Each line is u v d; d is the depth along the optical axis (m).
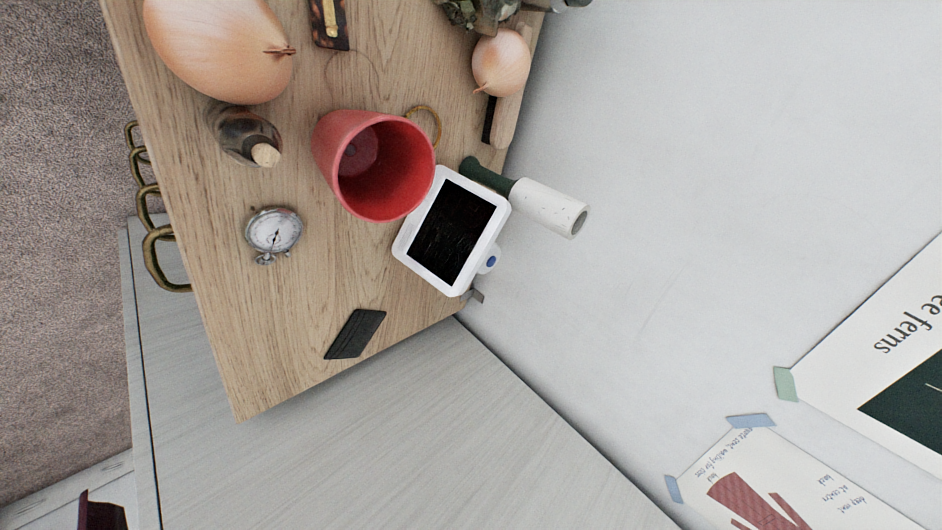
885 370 0.302
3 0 0.579
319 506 0.405
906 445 0.303
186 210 0.261
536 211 0.388
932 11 0.244
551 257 0.550
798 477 0.369
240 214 0.292
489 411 0.576
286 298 0.374
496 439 0.533
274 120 0.274
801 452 0.362
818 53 0.288
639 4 0.377
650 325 0.454
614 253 0.468
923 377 0.286
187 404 0.476
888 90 0.266
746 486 0.411
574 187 0.490
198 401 0.483
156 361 0.523
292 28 0.251
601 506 0.477
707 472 0.443
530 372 0.653
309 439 0.471
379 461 0.465
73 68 0.670
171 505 0.376
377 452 0.475
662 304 0.436
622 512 0.477
